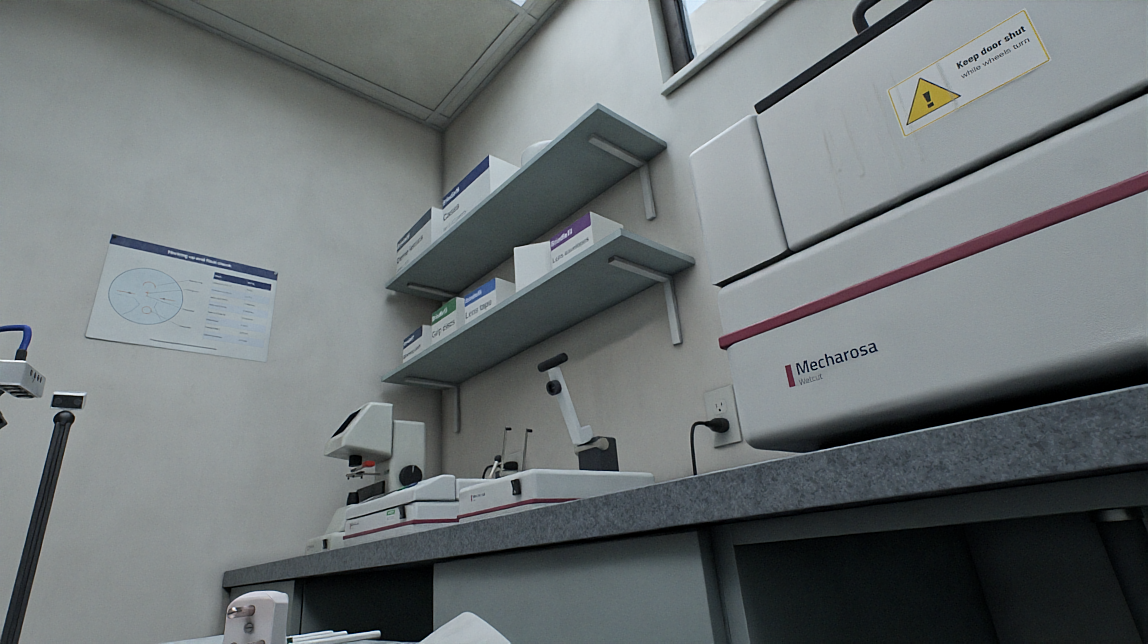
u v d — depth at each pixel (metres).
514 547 0.656
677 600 0.507
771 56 1.306
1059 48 0.367
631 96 1.643
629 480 0.984
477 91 2.358
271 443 1.693
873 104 0.451
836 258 0.450
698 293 1.330
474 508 0.950
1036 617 0.785
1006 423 0.342
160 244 1.678
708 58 1.427
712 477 0.482
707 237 0.548
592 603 0.579
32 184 1.528
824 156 0.474
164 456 1.517
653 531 0.557
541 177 1.562
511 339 1.691
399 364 2.047
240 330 1.740
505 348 1.756
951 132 0.405
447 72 2.263
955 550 0.817
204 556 1.501
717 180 0.552
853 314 0.431
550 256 1.515
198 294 1.698
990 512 0.371
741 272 0.514
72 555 1.341
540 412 1.674
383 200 2.235
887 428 0.436
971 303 0.376
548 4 2.028
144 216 1.675
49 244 1.508
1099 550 0.752
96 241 1.578
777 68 1.287
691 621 0.493
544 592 0.633
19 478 1.326
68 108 1.641
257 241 1.865
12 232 1.467
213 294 1.725
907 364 0.397
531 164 1.509
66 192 1.571
